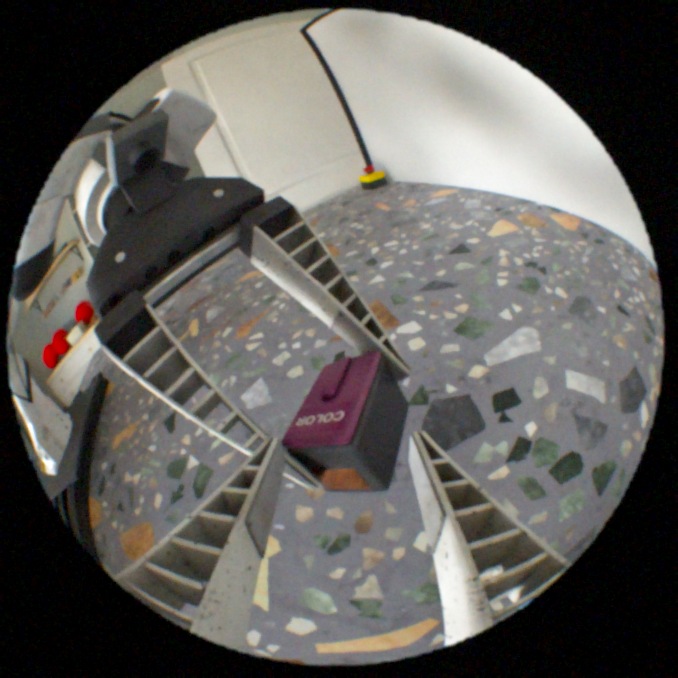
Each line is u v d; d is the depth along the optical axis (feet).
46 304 4.644
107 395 1.655
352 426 0.348
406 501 0.608
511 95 1.023
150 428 1.169
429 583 0.419
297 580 0.512
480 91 1.235
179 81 2.154
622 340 0.592
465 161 1.951
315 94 3.178
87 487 0.927
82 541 0.475
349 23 1.307
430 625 0.312
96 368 2.255
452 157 2.049
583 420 0.527
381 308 1.230
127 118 0.453
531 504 0.458
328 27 1.541
